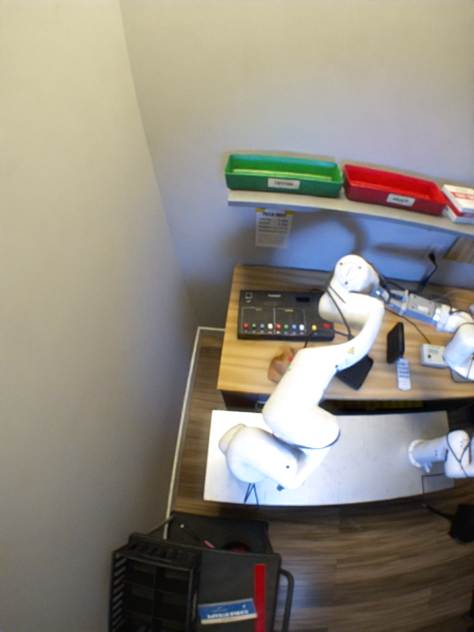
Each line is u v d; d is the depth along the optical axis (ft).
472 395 3.107
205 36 1.699
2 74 0.746
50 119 1.242
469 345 1.938
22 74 0.874
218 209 3.497
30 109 1.051
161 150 2.776
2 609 0.598
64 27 0.971
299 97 2.160
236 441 1.652
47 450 1.509
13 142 1.021
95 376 2.213
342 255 3.991
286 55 1.817
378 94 1.981
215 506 4.768
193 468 5.188
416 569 3.679
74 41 1.126
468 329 2.003
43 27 0.819
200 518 4.170
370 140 2.422
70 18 0.969
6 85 0.808
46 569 1.151
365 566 3.914
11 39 0.668
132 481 2.929
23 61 0.832
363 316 1.665
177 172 3.033
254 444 1.615
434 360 3.294
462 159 2.304
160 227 3.514
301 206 2.431
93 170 1.857
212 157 2.838
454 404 4.633
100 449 2.248
